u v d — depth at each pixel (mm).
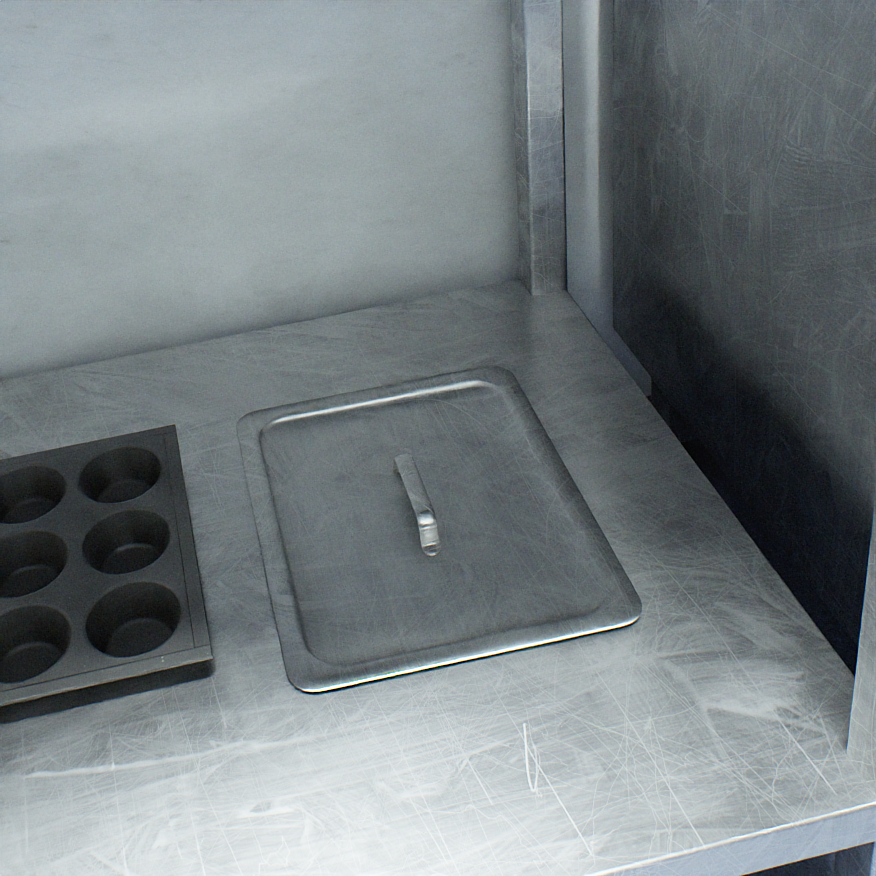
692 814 766
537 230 1264
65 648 928
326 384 1200
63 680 874
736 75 988
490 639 896
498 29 1249
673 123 1118
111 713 883
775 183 956
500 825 774
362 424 1138
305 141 1261
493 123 1291
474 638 899
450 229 1333
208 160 1251
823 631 1143
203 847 783
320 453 1108
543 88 1200
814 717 817
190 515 1057
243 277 1312
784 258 963
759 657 864
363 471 1081
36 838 802
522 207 1274
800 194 923
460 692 866
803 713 820
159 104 1218
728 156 1025
